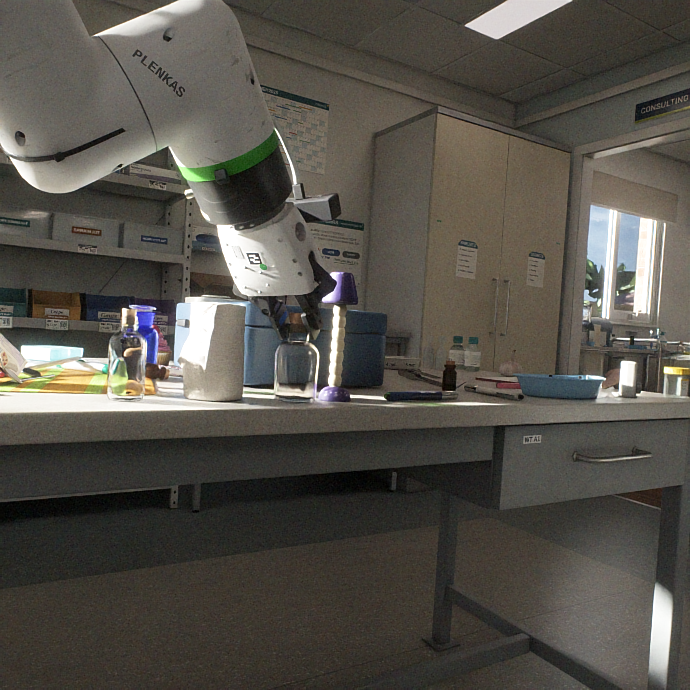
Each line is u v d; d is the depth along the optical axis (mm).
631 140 3594
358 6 3213
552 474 971
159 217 3149
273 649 1672
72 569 2111
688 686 1616
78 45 463
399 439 820
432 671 1308
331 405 737
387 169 3672
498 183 3548
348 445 778
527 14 3164
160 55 502
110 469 629
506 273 3621
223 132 552
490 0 3079
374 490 3406
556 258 3839
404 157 3528
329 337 936
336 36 3559
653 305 5472
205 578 2105
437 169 3310
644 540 2818
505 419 868
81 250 2583
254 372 875
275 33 3421
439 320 3376
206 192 595
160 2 3092
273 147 594
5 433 544
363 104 3744
